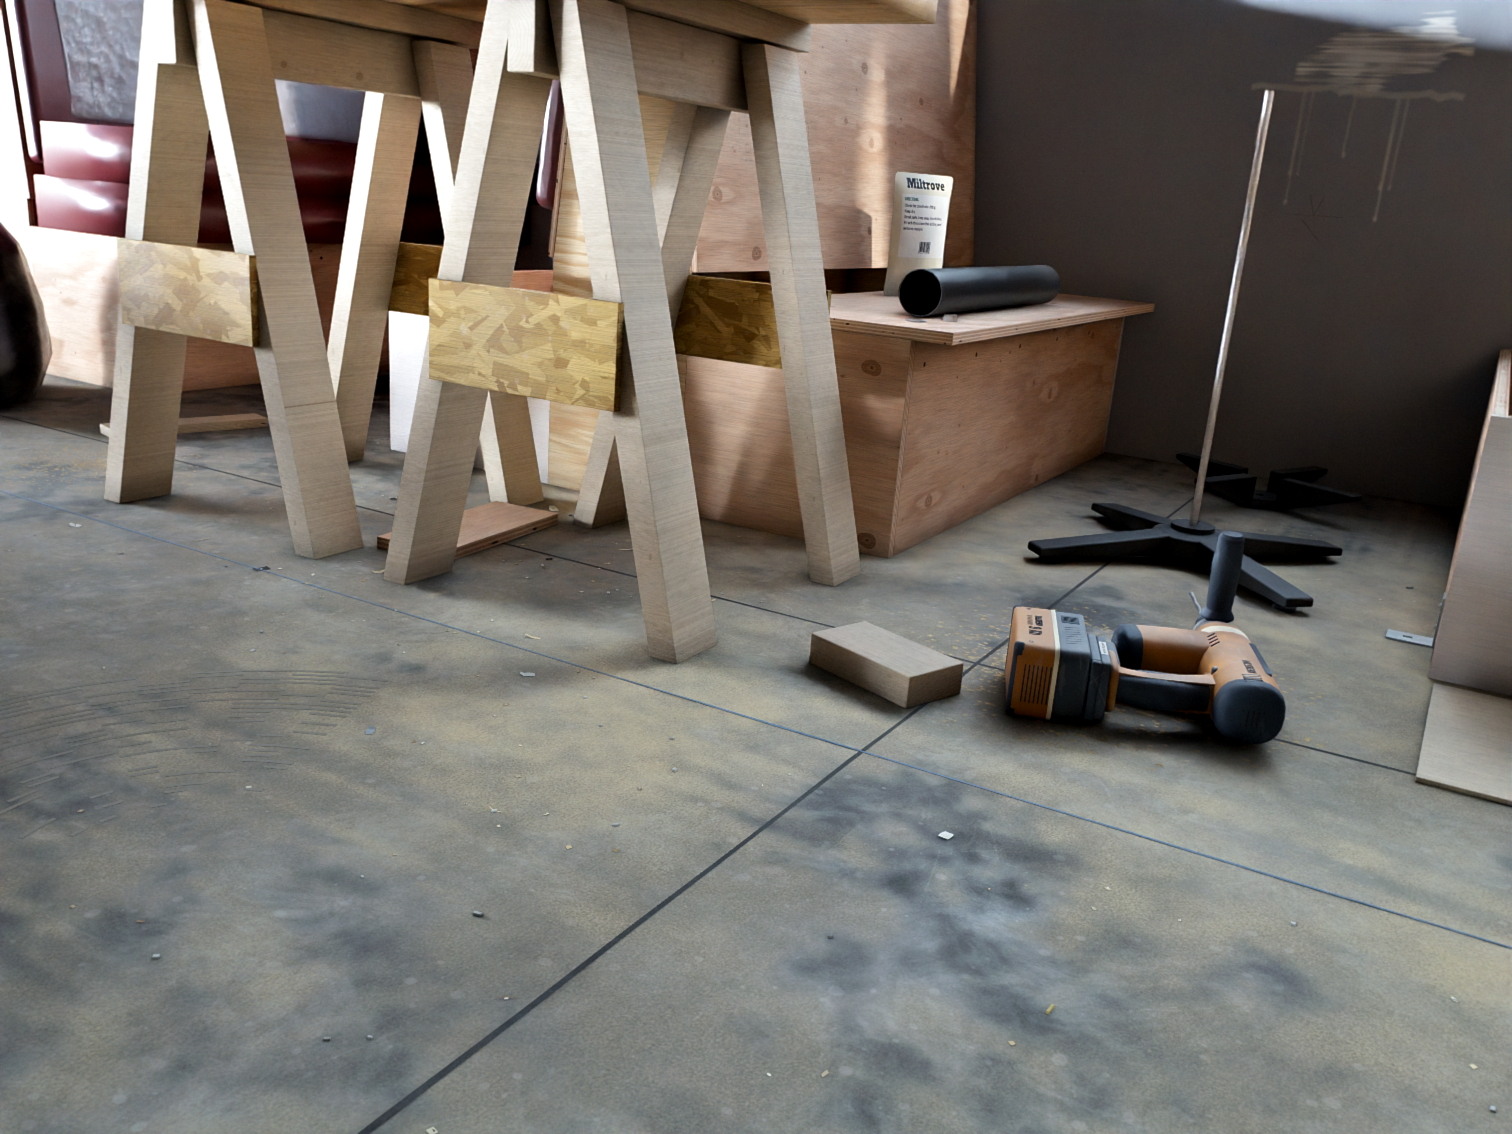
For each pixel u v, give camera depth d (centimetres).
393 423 242.1
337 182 298.7
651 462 141.7
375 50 190.8
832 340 191.1
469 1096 74.6
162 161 174.5
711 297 188.6
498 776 114.6
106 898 91.6
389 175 209.6
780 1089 77.1
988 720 135.4
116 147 266.5
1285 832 115.1
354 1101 73.5
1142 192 280.7
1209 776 125.6
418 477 159.5
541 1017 82.1
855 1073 79.0
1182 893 103.2
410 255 217.3
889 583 181.6
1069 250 291.5
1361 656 165.1
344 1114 72.5
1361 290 262.8
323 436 174.8
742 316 186.6
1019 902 100.1
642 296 141.2
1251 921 99.8
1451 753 134.3
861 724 131.9
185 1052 76.5
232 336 170.0
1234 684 130.9
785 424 198.3
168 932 88.1
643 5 145.2
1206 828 114.7
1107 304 266.6
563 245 212.8
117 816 102.9
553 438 222.8
